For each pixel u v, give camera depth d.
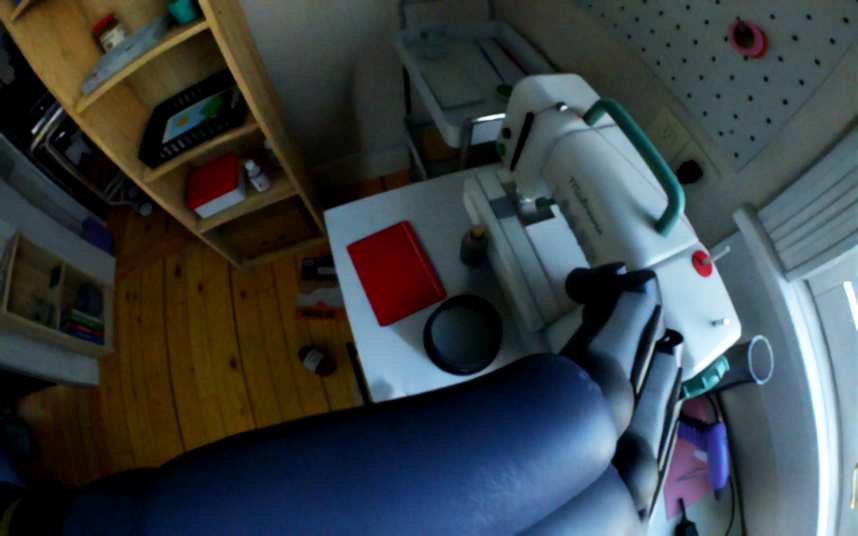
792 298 0.281
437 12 0.830
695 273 0.240
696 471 0.410
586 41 0.546
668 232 0.245
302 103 0.992
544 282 0.458
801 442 0.252
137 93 0.590
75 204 1.108
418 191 0.594
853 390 0.188
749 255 0.357
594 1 0.440
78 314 0.939
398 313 0.510
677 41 0.331
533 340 0.453
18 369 0.525
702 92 0.338
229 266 1.339
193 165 0.961
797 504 0.223
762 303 0.346
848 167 0.148
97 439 0.952
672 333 0.075
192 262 1.341
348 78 0.972
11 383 0.893
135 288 1.279
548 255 0.469
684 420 0.430
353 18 0.764
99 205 1.479
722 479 0.312
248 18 0.619
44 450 0.810
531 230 0.483
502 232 0.481
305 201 1.054
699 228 0.467
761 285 0.343
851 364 0.199
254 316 1.262
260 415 1.119
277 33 0.708
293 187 0.997
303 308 1.278
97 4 0.271
